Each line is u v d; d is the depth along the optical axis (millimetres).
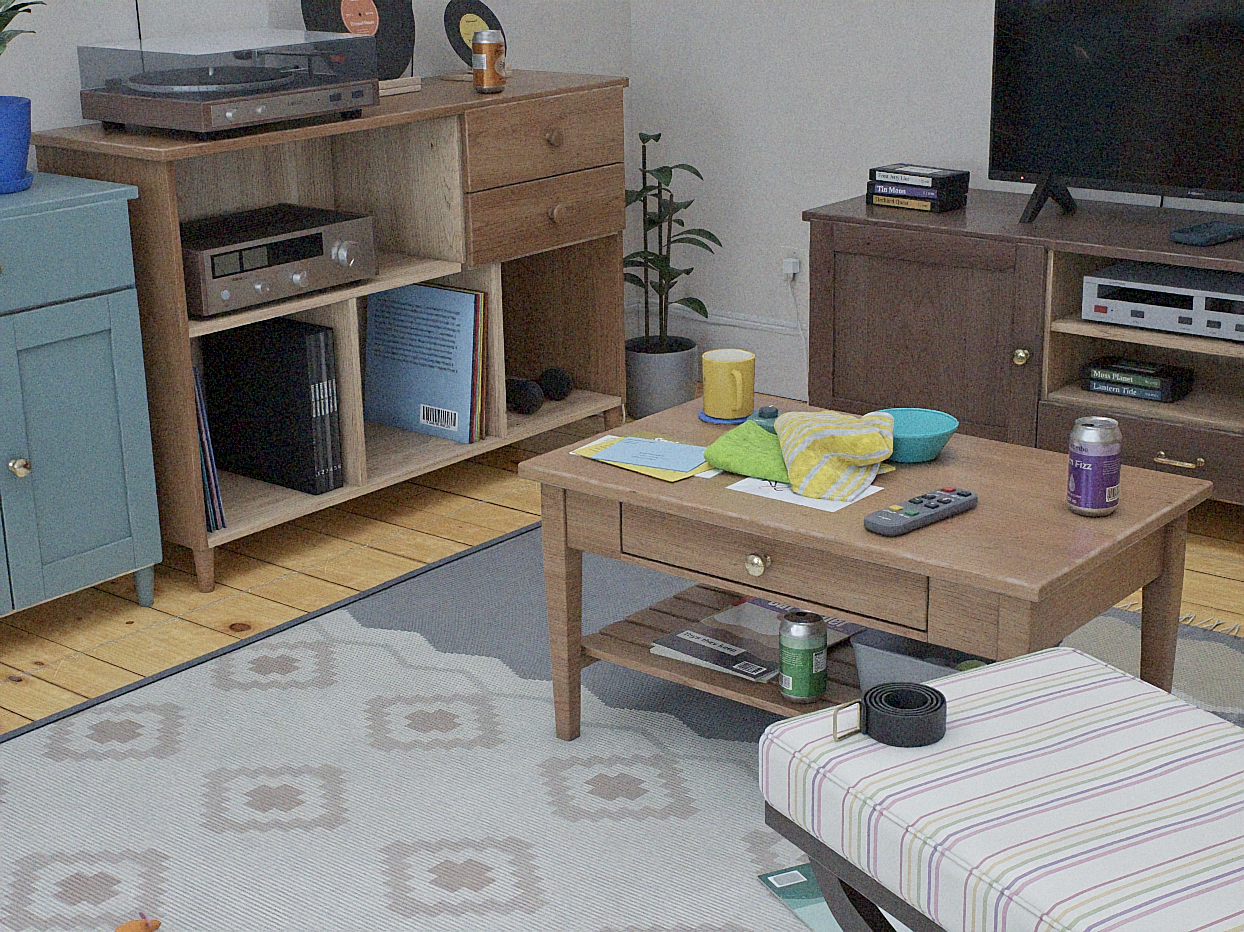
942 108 4357
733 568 2669
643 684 3165
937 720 1998
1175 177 3793
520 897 2528
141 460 3443
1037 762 1964
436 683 3185
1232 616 3403
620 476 2771
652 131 4892
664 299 4571
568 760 2903
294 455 3812
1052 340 3840
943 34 4310
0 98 3354
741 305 4848
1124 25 3784
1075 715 2063
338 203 4152
